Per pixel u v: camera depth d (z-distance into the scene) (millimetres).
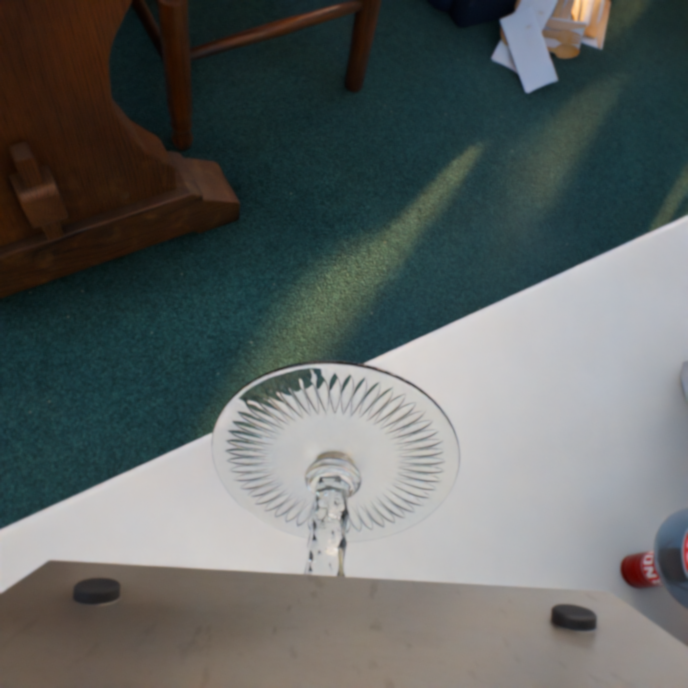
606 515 301
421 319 1131
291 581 103
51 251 964
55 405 971
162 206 1001
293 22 1065
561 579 286
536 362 326
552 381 323
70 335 1016
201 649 75
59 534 259
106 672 68
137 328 1038
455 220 1224
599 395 324
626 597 288
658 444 319
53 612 83
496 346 325
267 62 1294
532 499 298
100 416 976
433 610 94
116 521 265
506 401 315
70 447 952
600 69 1447
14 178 816
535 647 83
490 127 1327
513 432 309
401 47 1371
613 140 1371
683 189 1351
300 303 1103
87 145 838
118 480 271
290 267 1127
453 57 1385
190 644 77
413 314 1132
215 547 267
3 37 657
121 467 953
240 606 90
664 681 75
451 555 282
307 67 1306
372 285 1140
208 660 73
